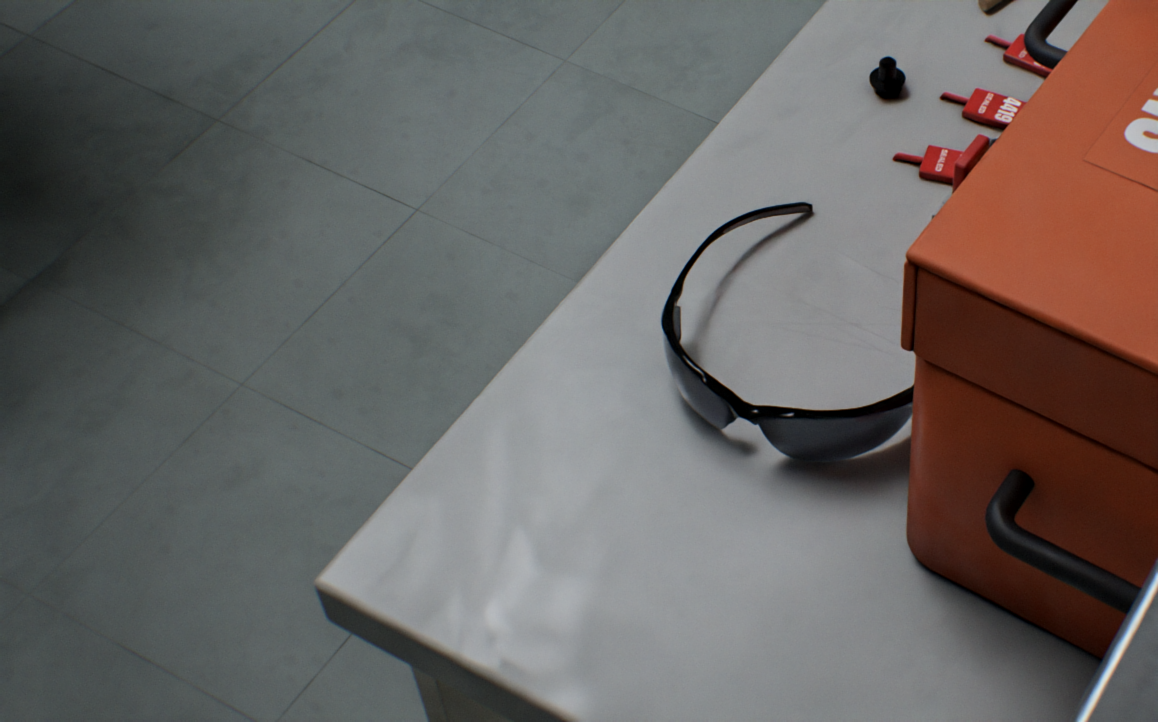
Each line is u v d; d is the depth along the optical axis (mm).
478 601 869
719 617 863
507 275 2211
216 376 2115
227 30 2487
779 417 889
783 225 1022
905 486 910
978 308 724
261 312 2175
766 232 1018
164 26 2492
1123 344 696
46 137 2358
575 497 906
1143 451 728
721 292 991
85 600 1930
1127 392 709
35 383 2109
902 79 1084
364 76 2432
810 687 840
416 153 2342
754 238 1015
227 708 1850
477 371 2118
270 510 1998
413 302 2184
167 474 2029
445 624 862
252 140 2356
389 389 2102
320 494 2011
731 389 949
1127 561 783
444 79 2428
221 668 1878
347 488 2016
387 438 2058
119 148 2346
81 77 2428
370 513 1995
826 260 1005
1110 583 746
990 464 790
